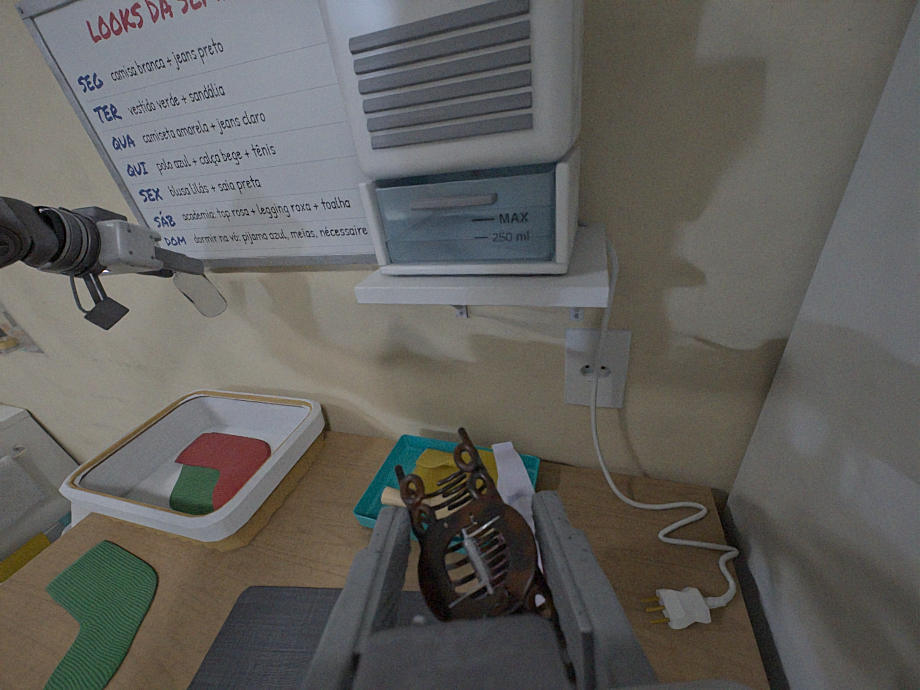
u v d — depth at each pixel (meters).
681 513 0.461
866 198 0.269
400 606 0.408
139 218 0.538
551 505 0.145
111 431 1.022
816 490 0.309
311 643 0.388
